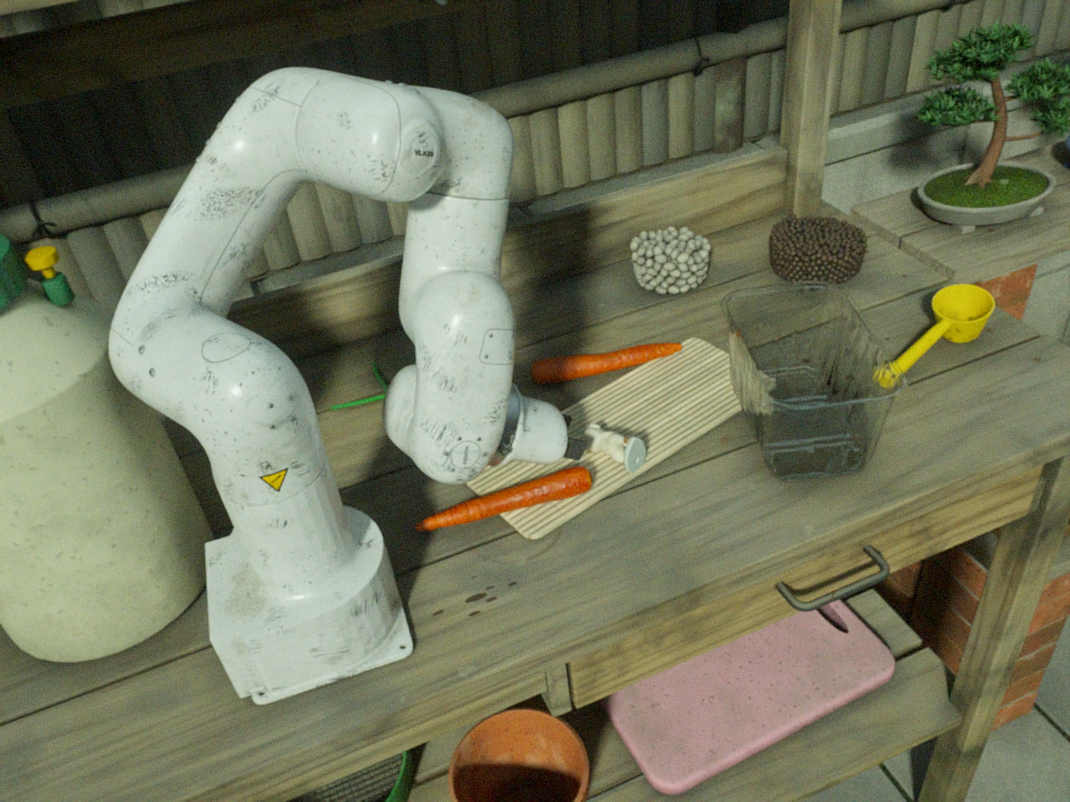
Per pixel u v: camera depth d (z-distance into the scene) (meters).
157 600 0.764
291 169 0.671
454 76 1.201
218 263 0.678
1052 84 1.138
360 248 1.290
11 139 1.045
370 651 0.731
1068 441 0.865
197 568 0.800
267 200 0.691
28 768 0.692
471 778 1.139
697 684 1.285
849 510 0.811
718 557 0.784
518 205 1.350
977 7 1.466
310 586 0.690
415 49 1.162
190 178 0.664
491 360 0.696
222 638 0.676
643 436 0.909
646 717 1.253
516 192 1.329
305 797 1.242
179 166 1.127
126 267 1.174
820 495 0.829
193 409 0.594
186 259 0.661
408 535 0.843
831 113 1.470
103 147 1.087
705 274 1.126
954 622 1.505
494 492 0.868
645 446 0.897
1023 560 1.032
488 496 0.836
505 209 0.716
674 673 1.303
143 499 0.724
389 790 1.239
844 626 1.346
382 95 0.608
